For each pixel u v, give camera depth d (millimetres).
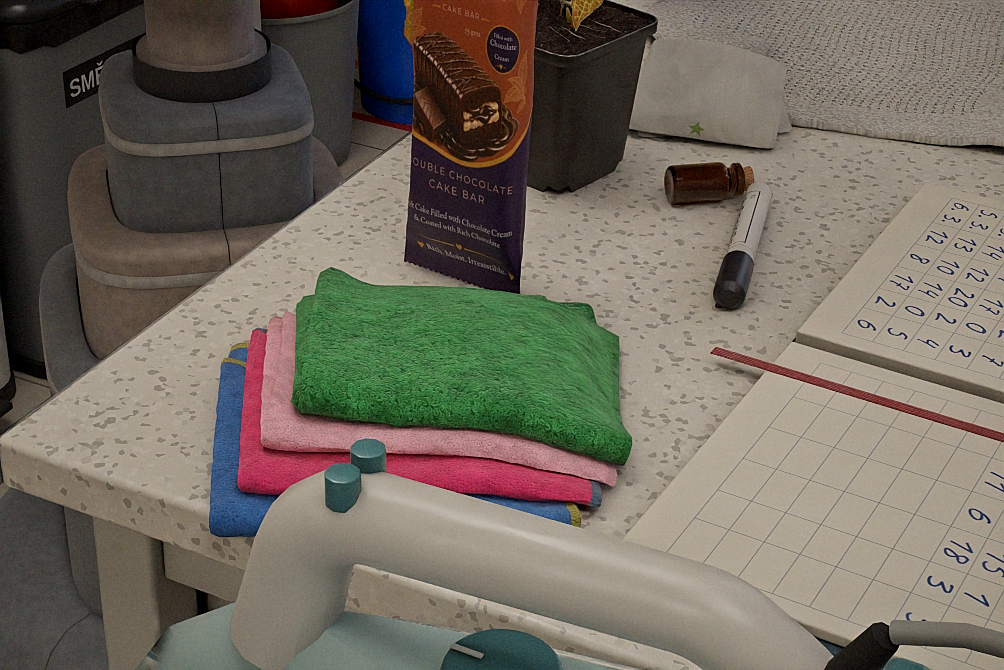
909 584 756
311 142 1698
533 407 816
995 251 1008
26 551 1898
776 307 970
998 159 1139
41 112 2321
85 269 1668
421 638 614
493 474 799
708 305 970
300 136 1663
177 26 1624
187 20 1620
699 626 529
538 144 1065
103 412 865
